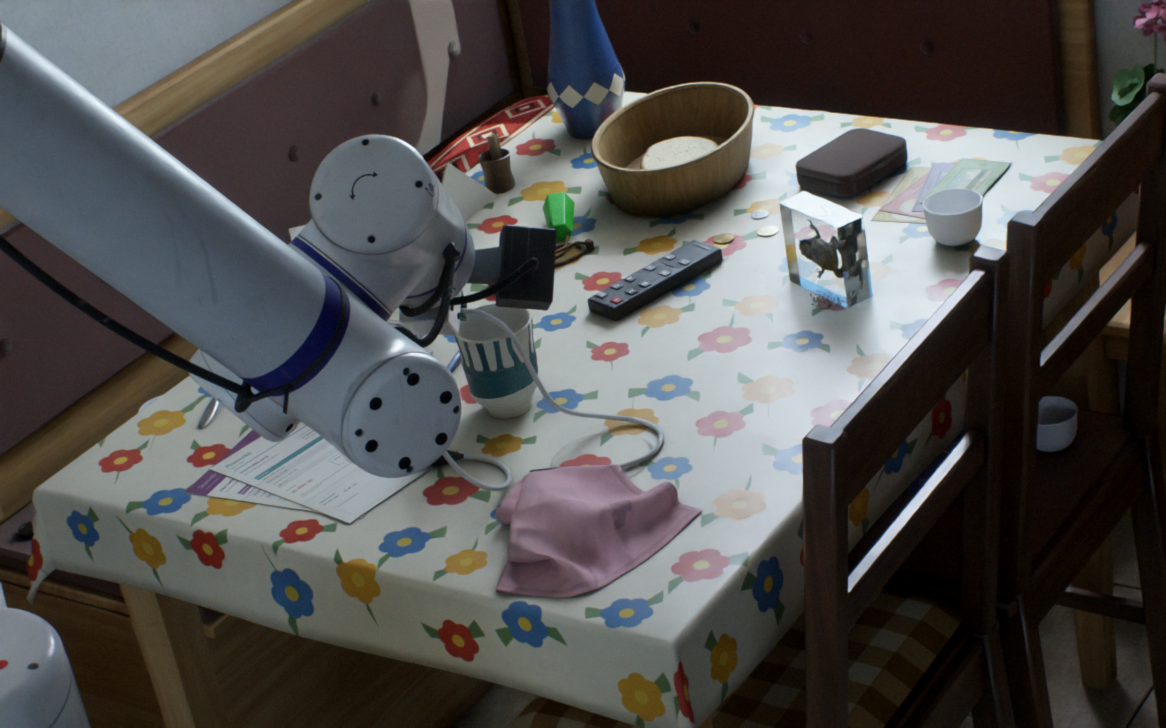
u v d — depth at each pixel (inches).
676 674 81.36
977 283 88.46
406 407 70.33
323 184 74.36
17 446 120.03
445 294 75.67
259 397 69.48
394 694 123.44
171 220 64.77
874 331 97.73
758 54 138.80
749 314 100.65
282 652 115.39
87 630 114.55
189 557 93.34
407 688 124.31
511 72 150.16
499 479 92.08
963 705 98.02
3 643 67.05
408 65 140.11
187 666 101.20
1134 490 110.05
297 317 67.84
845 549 82.50
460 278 79.89
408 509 91.17
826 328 98.57
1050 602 103.89
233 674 112.62
